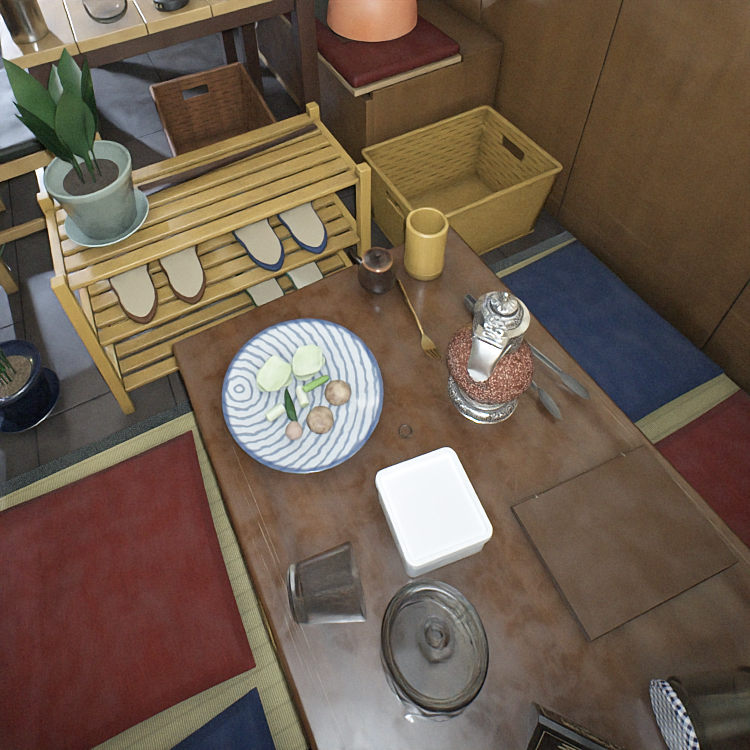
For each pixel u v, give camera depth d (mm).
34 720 918
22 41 1182
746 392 1224
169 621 993
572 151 1493
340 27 1595
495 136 1650
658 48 1171
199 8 1242
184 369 1029
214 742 886
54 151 980
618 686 684
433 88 1587
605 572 755
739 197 1116
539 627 729
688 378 1239
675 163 1223
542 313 1367
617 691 681
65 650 976
